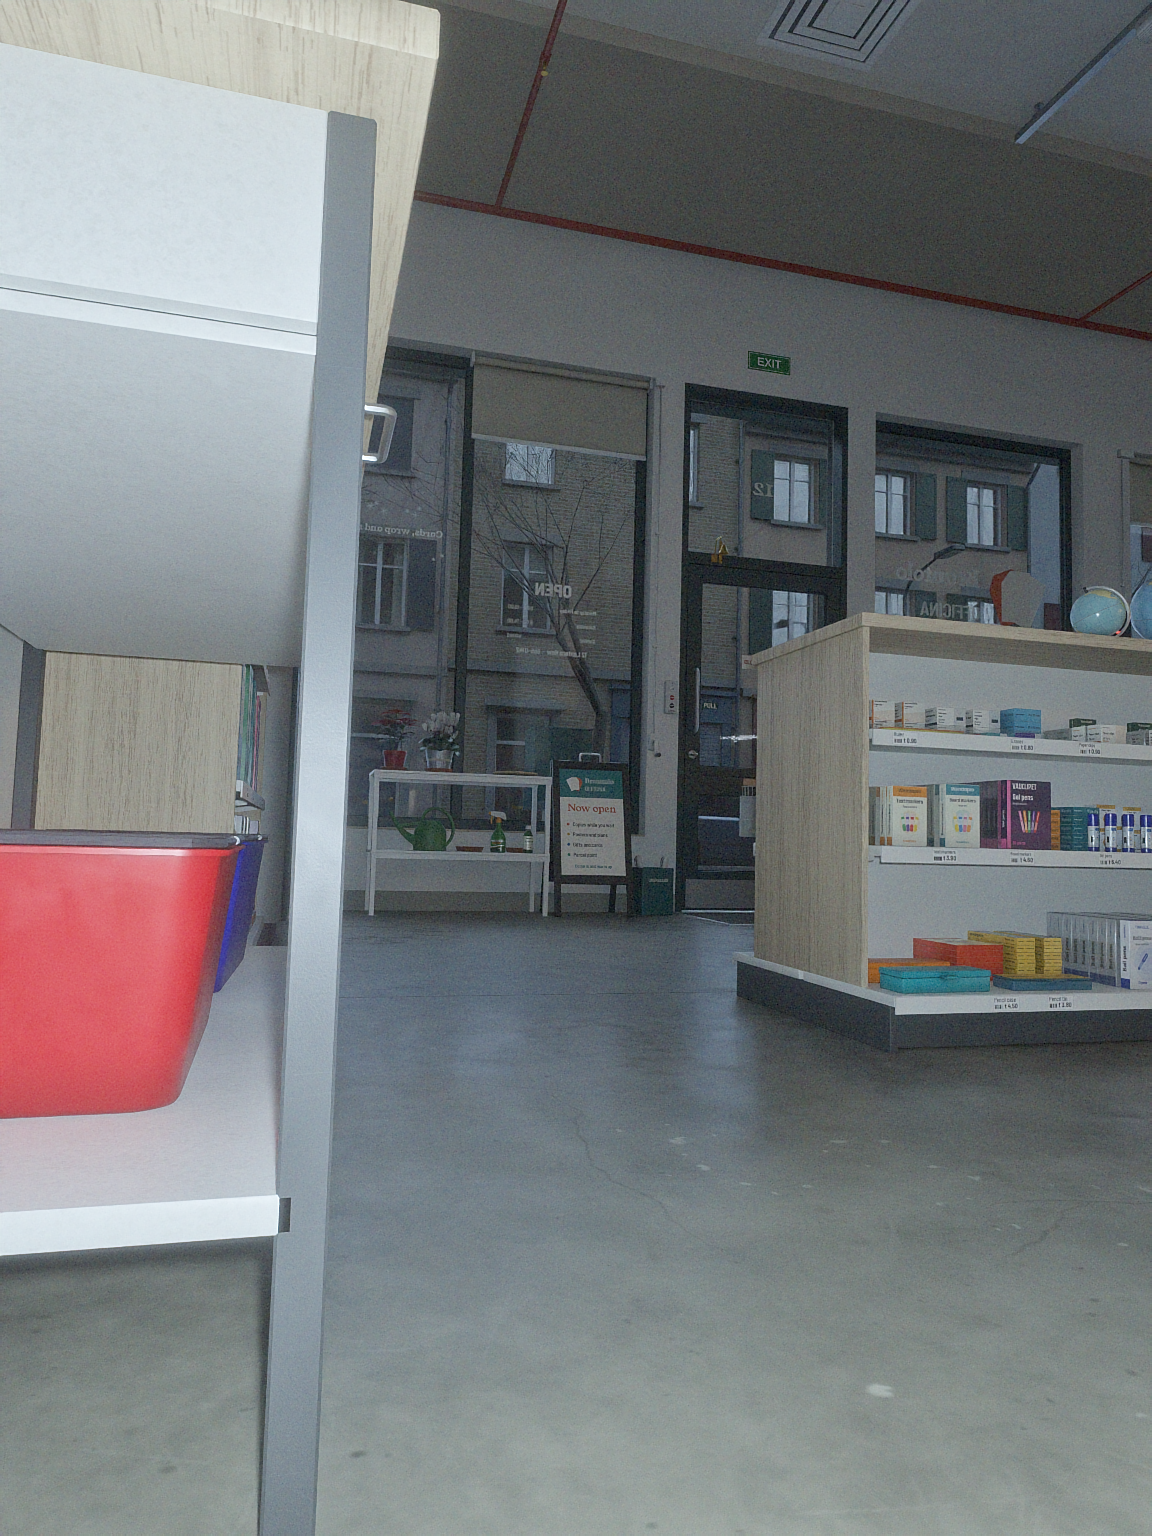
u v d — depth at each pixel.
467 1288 0.947
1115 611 2.557
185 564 1.125
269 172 0.603
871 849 2.208
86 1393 0.755
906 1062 1.996
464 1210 1.144
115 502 0.916
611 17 4.605
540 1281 0.967
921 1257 1.048
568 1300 0.928
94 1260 0.986
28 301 0.580
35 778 1.687
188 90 0.594
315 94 0.602
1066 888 2.657
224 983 1.286
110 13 0.546
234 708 2.048
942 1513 0.645
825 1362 0.830
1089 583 6.991
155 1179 0.586
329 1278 0.961
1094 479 7.061
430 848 5.384
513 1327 0.874
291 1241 0.565
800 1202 1.199
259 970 1.468
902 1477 0.681
